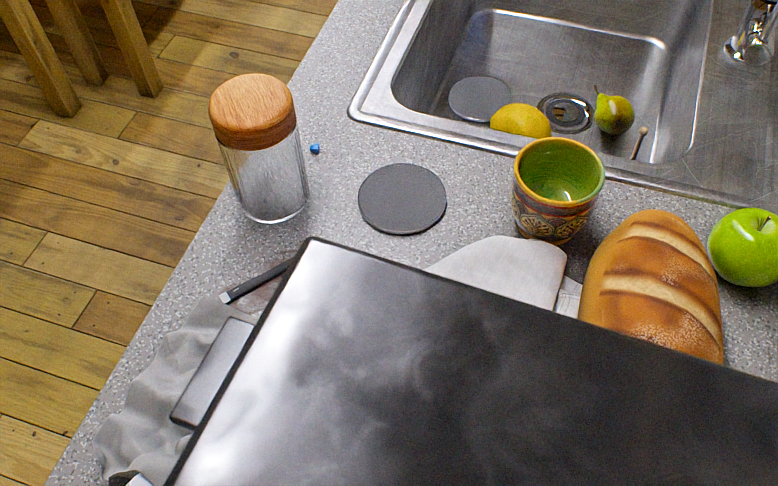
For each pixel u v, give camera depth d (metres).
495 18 1.252
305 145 0.859
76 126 2.164
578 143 0.733
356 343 0.348
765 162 0.821
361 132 0.869
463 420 0.324
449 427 0.323
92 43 2.173
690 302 0.623
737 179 0.808
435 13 1.039
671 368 0.336
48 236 1.927
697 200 0.795
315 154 0.850
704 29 0.980
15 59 2.350
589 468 0.310
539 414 0.325
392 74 0.924
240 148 0.688
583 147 0.730
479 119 1.102
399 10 0.997
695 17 1.081
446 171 0.829
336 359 0.344
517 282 0.709
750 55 0.856
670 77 1.142
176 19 2.449
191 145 2.106
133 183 2.027
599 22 1.219
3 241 1.921
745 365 0.680
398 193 0.803
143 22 2.443
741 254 0.683
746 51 0.854
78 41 2.115
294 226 0.789
